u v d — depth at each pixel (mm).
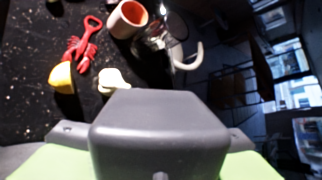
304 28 2889
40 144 903
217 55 2911
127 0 351
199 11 2743
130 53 420
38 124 238
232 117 2764
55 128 61
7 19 232
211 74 2498
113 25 362
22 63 238
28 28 255
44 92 261
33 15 265
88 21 359
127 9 394
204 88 2351
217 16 2308
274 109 6092
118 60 392
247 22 3001
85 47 331
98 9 384
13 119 209
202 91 2300
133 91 56
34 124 232
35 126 233
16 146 797
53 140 52
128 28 355
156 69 465
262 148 3845
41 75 263
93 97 330
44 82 265
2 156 746
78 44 327
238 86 2110
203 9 2680
